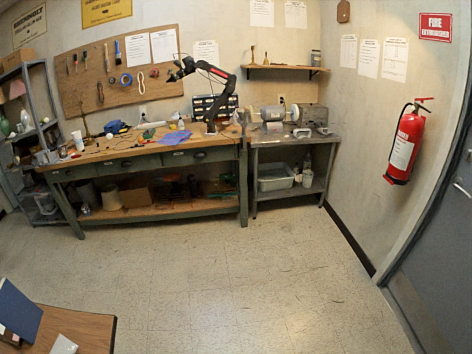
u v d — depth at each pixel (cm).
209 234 186.9
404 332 88.8
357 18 108.8
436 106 71.7
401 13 71.7
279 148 220.9
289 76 181.8
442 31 52.0
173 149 136.4
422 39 66.1
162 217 183.0
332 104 172.9
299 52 170.1
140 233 186.2
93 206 180.3
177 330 110.2
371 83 117.9
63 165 124.3
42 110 147.6
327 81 172.6
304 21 153.8
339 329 104.6
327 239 174.8
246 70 173.6
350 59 132.5
